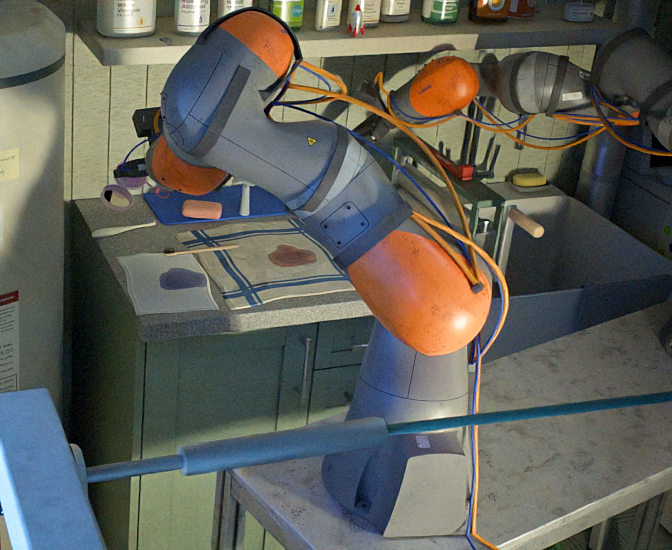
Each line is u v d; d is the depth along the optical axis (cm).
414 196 267.4
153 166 198.6
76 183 271.9
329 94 167.0
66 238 277.3
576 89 240.9
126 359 234.6
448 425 43.6
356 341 239.2
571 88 240.8
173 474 243.3
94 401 268.7
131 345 229.5
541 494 177.1
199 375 234.5
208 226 262.5
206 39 155.3
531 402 200.9
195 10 243.5
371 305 157.1
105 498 265.6
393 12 263.7
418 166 299.4
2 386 226.5
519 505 174.4
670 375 211.4
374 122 265.4
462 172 247.5
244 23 155.0
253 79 152.8
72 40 256.9
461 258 155.4
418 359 167.3
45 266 224.9
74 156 268.9
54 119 215.5
